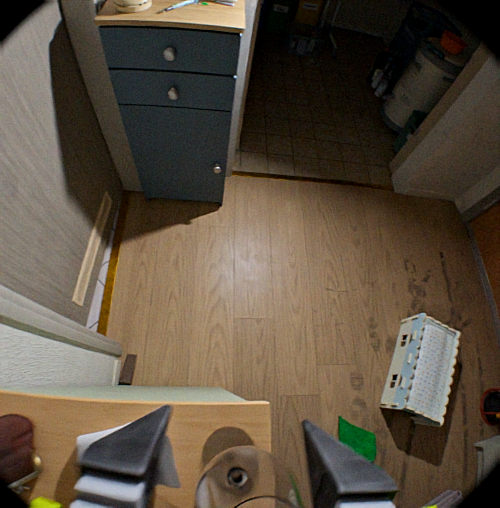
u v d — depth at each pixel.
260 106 1.879
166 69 0.808
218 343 1.249
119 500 0.088
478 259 1.597
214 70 0.816
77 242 1.047
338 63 2.237
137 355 1.186
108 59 0.764
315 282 1.423
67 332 0.692
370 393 1.242
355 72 2.217
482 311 1.485
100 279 1.291
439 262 1.573
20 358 0.509
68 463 0.317
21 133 0.651
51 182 0.825
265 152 1.719
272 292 1.373
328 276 1.445
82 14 0.691
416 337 1.216
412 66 1.594
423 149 1.469
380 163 1.817
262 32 2.286
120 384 1.132
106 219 1.295
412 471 1.123
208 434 0.354
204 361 1.212
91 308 1.235
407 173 1.610
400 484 1.097
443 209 1.740
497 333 1.429
